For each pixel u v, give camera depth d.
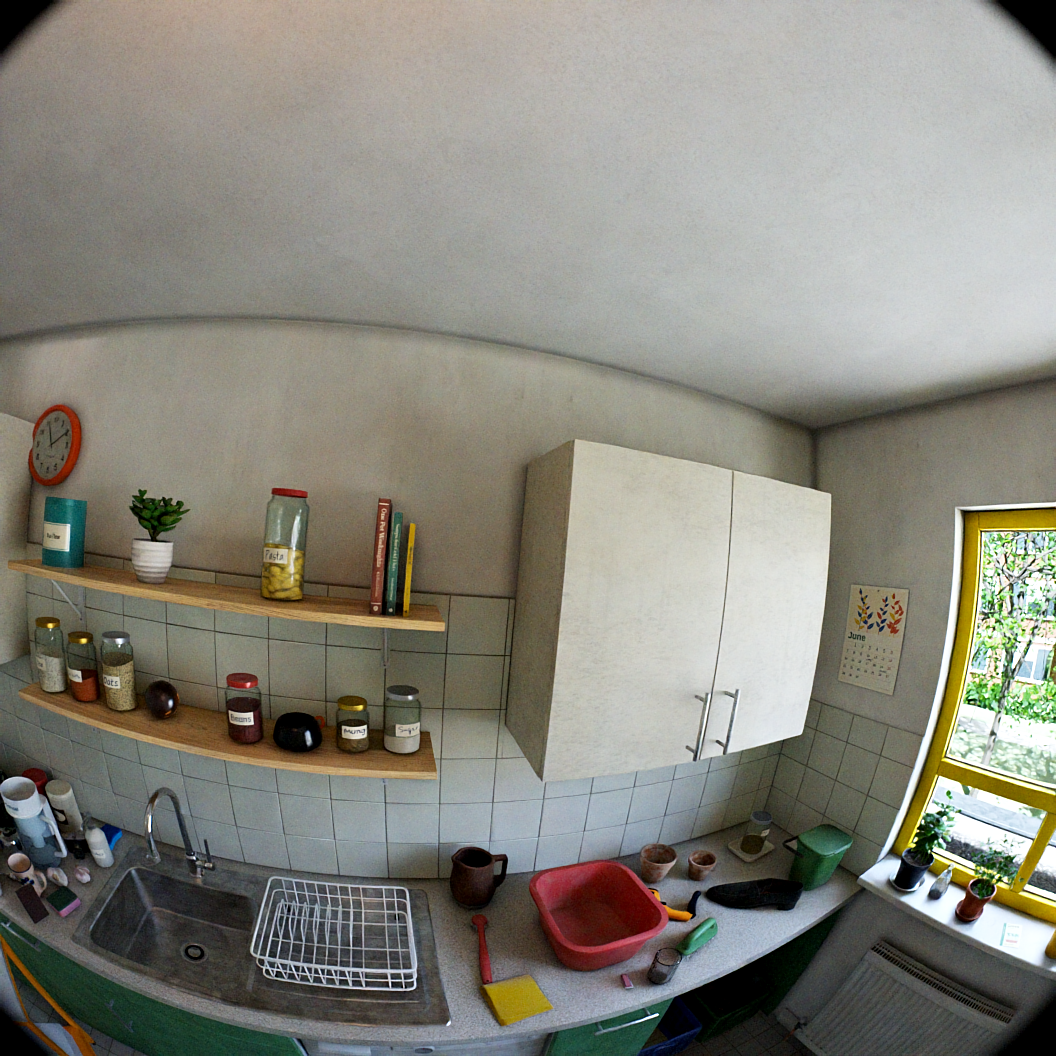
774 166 0.390
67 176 0.256
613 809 1.200
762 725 0.972
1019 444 0.641
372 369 1.037
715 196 0.486
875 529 1.165
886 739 0.973
